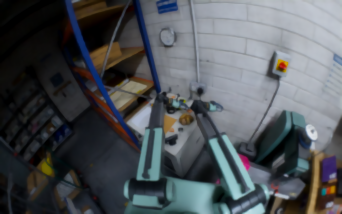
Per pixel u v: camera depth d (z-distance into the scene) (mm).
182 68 1029
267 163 611
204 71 903
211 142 426
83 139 2139
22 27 747
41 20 1102
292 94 483
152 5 761
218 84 890
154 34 965
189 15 668
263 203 181
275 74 524
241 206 199
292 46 347
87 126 2447
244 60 634
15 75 987
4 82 729
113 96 1272
